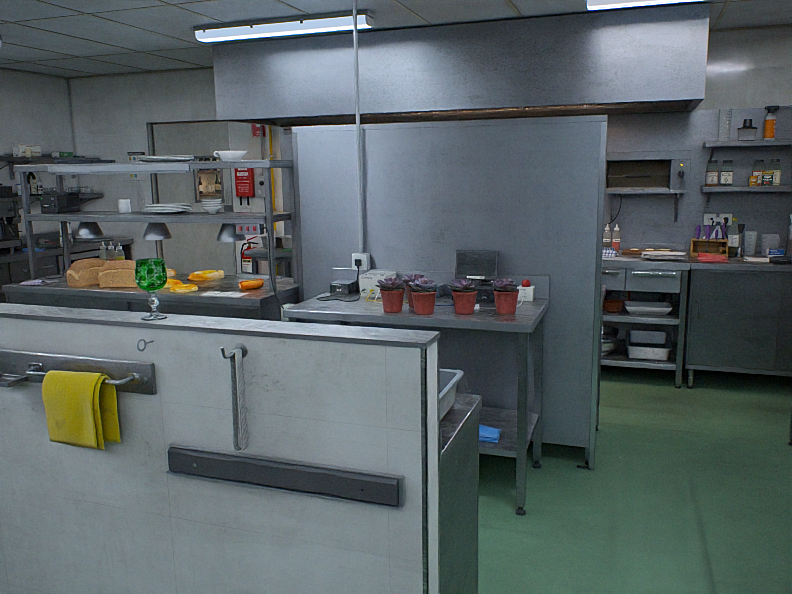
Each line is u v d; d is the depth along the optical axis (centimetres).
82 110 697.9
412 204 364.4
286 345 155.8
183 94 656.1
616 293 536.6
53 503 189.2
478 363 367.9
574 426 356.6
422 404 147.1
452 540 178.0
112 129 689.9
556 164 336.6
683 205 528.3
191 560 176.4
